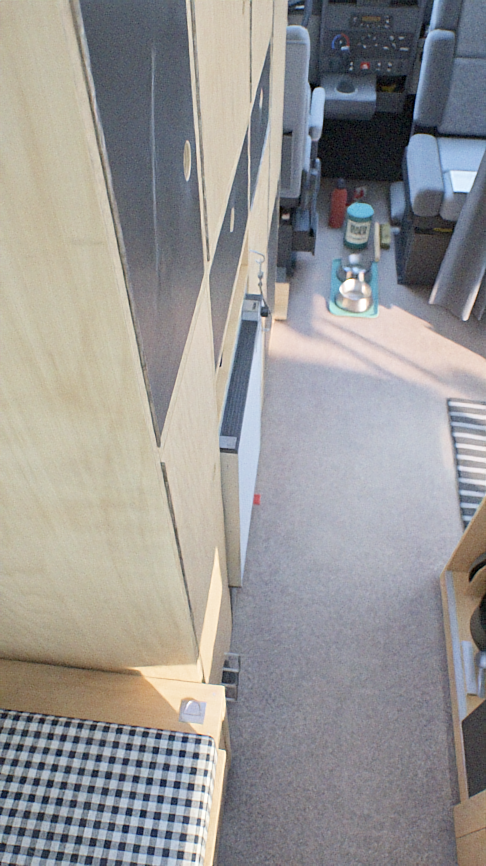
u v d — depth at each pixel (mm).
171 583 756
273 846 1406
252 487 1576
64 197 351
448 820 1437
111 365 458
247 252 1238
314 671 1657
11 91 307
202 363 773
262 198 1450
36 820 847
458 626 1669
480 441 2156
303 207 2496
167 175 503
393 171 3283
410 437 2174
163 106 471
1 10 279
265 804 1459
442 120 2567
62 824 844
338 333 2527
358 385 2338
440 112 2529
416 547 1895
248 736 1554
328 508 1987
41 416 518
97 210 355
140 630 901
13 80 303
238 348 1204
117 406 495
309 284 2736
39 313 425
